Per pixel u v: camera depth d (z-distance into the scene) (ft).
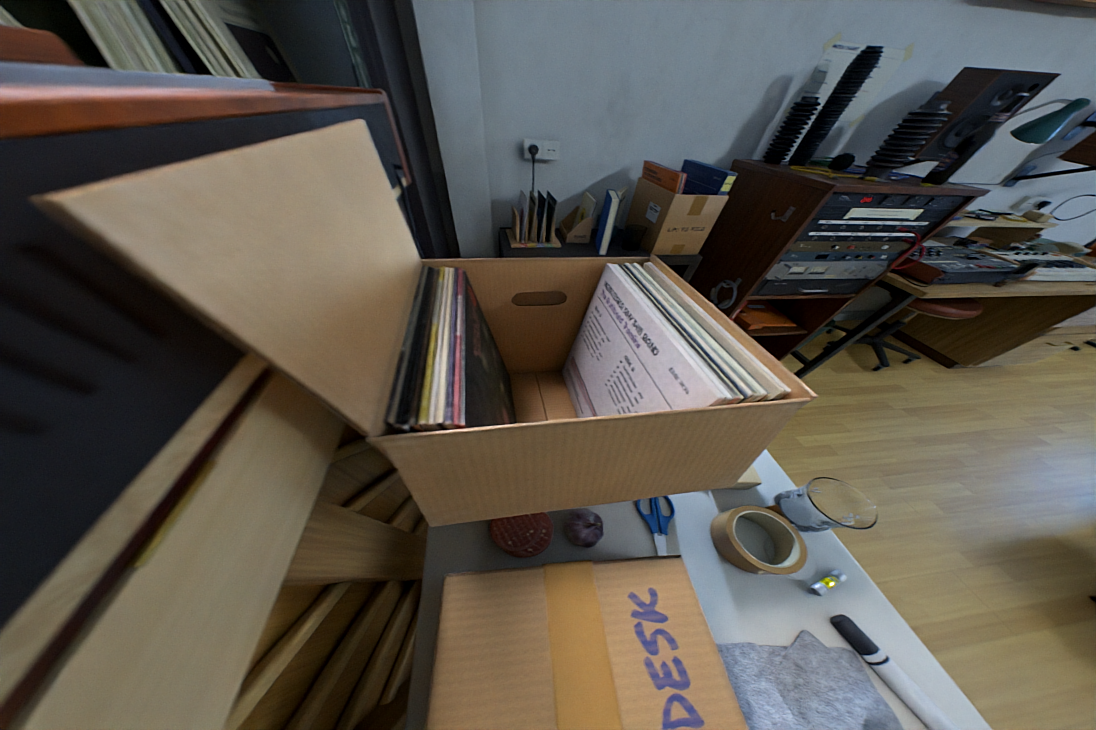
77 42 2.145
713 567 1.356
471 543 1.379
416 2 2.505
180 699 0.486
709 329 1.112
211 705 0.532
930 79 3.596
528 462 0.804
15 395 0.305
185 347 0.473
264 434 0.700
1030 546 3.617
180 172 0.339
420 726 0.975
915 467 4.366
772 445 4.527
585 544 1.326
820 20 3.078
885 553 3.475
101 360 0.373
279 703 0.902
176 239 0.321
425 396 0.782
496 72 3.125
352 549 1.024
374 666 1.379
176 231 0.323
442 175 3.789
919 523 3.757
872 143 4.122
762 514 1.420
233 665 0.578
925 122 2.752
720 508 1.559
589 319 1.701
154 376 0.428
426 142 3.549
